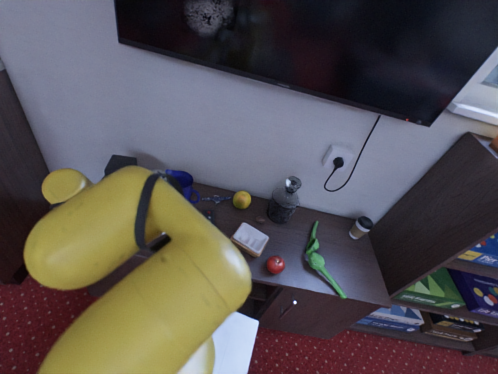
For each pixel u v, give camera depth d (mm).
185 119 922
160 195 232
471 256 840
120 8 633
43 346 1026
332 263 977
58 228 216
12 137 940
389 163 969
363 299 896
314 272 929
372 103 737
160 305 174
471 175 792
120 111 926
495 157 733
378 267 1014
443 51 630
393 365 1282
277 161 1014
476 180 773
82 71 836
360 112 841
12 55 821
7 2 718
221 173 1087
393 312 1253
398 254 1016
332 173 959
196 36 660
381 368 1259
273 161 1016
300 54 666
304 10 600
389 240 1085
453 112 772
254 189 1134
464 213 786
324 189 1093
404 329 1301
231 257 198
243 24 631
